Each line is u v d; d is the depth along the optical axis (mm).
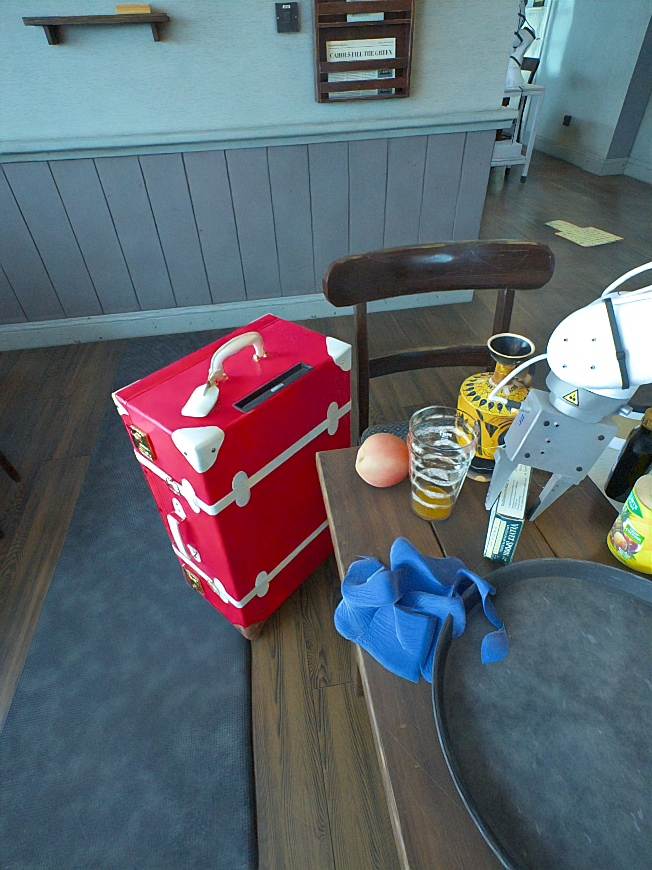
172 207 2289
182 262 2457
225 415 881
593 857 402
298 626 1350
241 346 959
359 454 721
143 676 1260
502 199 4367
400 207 2457
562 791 435
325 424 1105
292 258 2533
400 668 523
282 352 1043
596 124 4811
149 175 2191
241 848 994
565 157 5337
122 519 1665
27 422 2106
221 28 1914
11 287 2408
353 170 2312
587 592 580
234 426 869
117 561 1534
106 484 1797
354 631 555
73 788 1083
